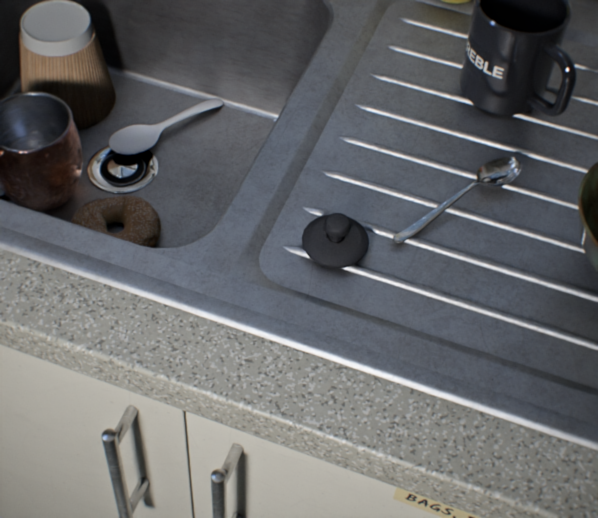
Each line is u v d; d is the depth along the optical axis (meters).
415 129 0.889
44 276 0.766
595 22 0.984
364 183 0.843
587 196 0.778
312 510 0.835
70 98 1.077
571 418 0.703
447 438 0.692
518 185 0.847
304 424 0.695
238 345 0.734
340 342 0.735
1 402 0.905
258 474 0.822
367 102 0.909
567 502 0.666
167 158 1.086
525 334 0.754
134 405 0.812
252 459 0.806
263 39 1.065
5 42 1.113
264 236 0.803
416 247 0.804
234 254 0.784
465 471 0.677
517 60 0.847
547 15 0.884
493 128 0.894
